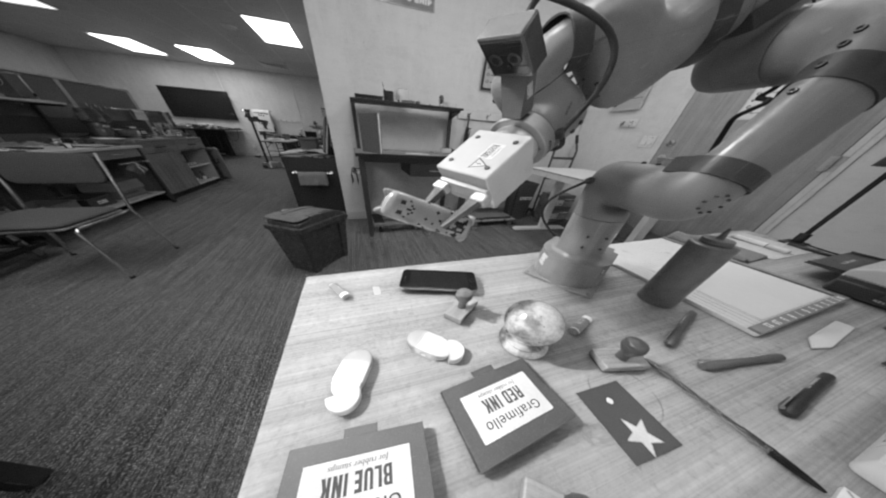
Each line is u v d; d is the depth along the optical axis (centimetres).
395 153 179.0
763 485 19.3
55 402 76.4
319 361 27.3
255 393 82.6
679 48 22.7
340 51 167.6
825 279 53.6
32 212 125.8
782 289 46.7
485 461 18.6
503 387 24.3
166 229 202.1
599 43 22.5
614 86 25.1
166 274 143.2
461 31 179.6
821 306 41.4
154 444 68.0
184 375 87.0
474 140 25.9
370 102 175.0
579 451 20.7
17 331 100.2
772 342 34.3
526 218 291.6
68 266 145.0
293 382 24.9
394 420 22.1
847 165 121.9
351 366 25.6
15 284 127.2
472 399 23.0
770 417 24.4
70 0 299.4
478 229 246.1
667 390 26.5
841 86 18.5
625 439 21.7
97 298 121.0
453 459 19.7
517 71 19.8
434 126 217.8
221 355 95.4
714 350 32.3
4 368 85.5
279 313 118.7
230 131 679.1
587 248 40.0
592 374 27.8
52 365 87.6
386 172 232.5
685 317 37.2
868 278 44.3
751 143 21.4
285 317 116.4
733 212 162.1
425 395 24.4
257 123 671.2
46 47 493.6
